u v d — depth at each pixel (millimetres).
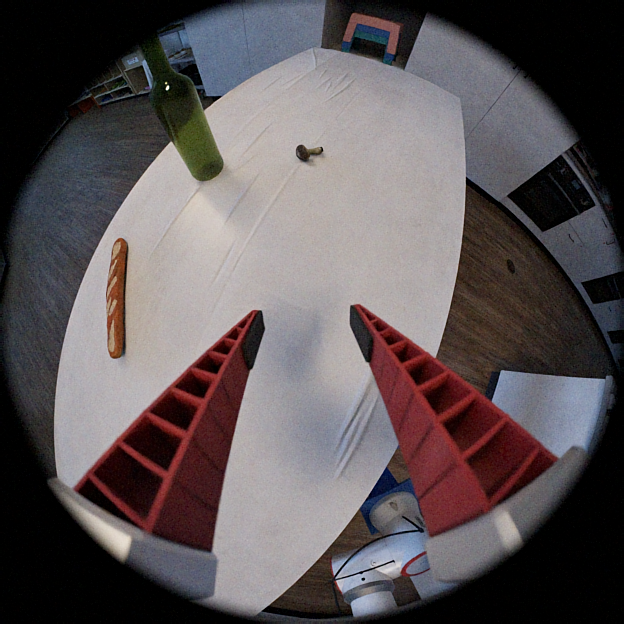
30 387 784
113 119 1315
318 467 281
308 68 448
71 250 1035
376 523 353
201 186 340
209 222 331
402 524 299
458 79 564
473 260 1209
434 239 353
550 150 539
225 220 332
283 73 434
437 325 327
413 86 474
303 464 281
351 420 294
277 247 330
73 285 998
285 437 287
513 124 598
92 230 1074
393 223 351
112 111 1356
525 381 773
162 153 352
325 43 673
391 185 366
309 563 236
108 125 1294
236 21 488
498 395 932
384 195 360
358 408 297
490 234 1266
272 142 368
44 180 1133
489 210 1310
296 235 335
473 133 851
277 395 296
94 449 241
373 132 392
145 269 311
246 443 281
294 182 352
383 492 412
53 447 727
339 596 711
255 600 190
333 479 278
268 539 246
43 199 1087
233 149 360
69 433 234
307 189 351
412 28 530
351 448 287
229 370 56
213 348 64
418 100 451
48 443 720
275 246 330
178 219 327
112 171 1168
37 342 877
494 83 448
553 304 1244
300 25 530
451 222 364
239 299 314
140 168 1178
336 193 353
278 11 427
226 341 70
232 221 332
